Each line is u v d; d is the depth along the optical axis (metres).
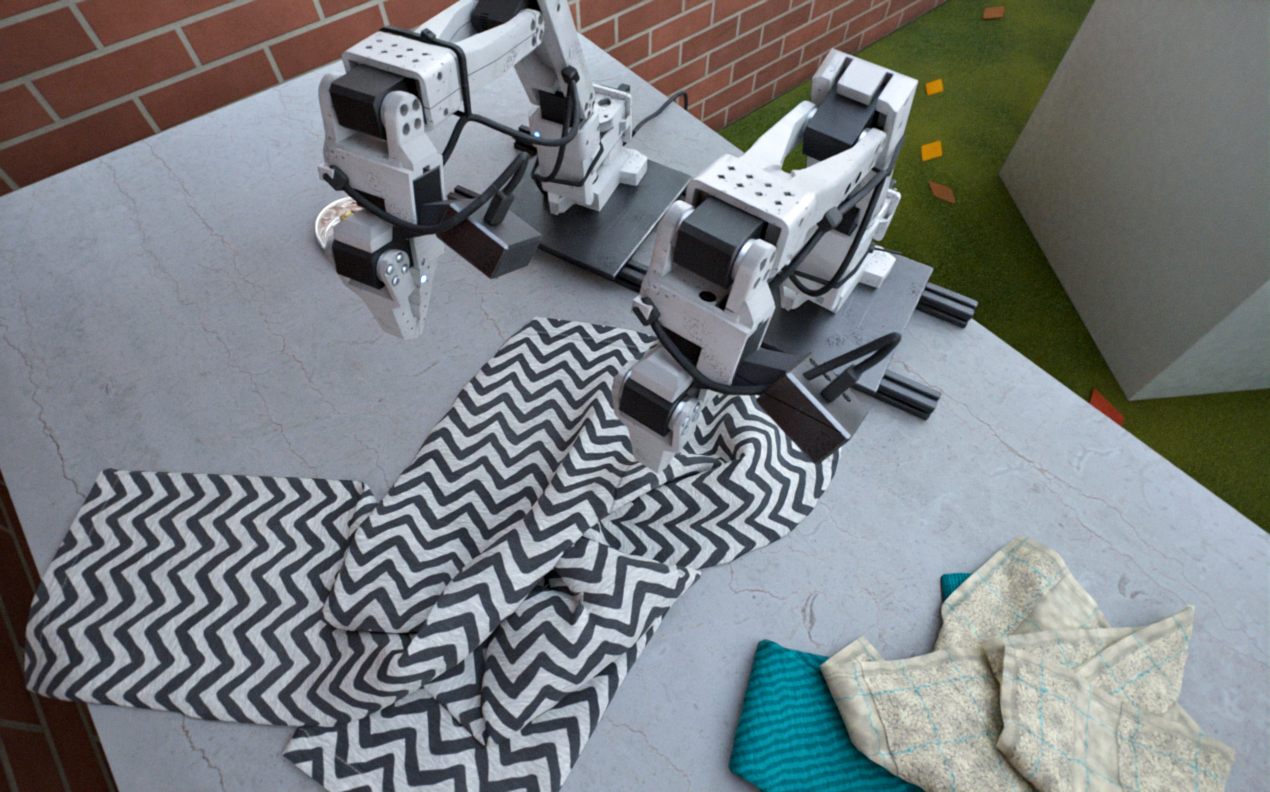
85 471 0.549
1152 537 0.523
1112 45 1.479
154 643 0.474
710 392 0.373
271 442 0.564
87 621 0.481
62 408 0.580
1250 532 0.525
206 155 0.753
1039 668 0.440
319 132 0.775
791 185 0.316
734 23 1.750
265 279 0.658
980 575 0.496
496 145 0.764
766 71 1.975
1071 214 1.647
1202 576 0.507
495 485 0.539
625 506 0.499
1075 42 1.586
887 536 0.522
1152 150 1.400
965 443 0.565
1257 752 0.445
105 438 0.565
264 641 0.475
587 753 0.443
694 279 0.329
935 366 0.606
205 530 0.518
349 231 0.390
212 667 0.466
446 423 0.568
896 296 0.615
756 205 0.305
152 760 0.440
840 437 0.307
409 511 0.521
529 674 0.436
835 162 0.351
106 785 0.704
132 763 0.439
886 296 0.615
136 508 0.527
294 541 0.514
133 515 0.524
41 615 0.485
